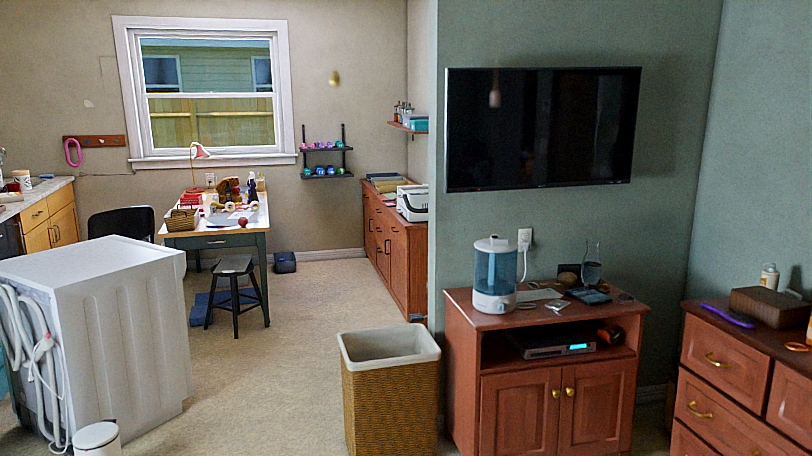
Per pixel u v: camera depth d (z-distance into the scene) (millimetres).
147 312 2926
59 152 4958
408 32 5340
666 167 2936
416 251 3972
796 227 2482
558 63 2664
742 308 2298
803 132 2424
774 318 2171
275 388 3418
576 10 2621
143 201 5209
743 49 2687
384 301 4690
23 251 3936
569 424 2604
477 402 2482
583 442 2658
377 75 5416
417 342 2935
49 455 2860
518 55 2609
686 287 3141
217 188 4628
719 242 2895
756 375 2097
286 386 3438
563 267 2835
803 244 2456
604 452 2691
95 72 4873
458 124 2513
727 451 2259
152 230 4540
